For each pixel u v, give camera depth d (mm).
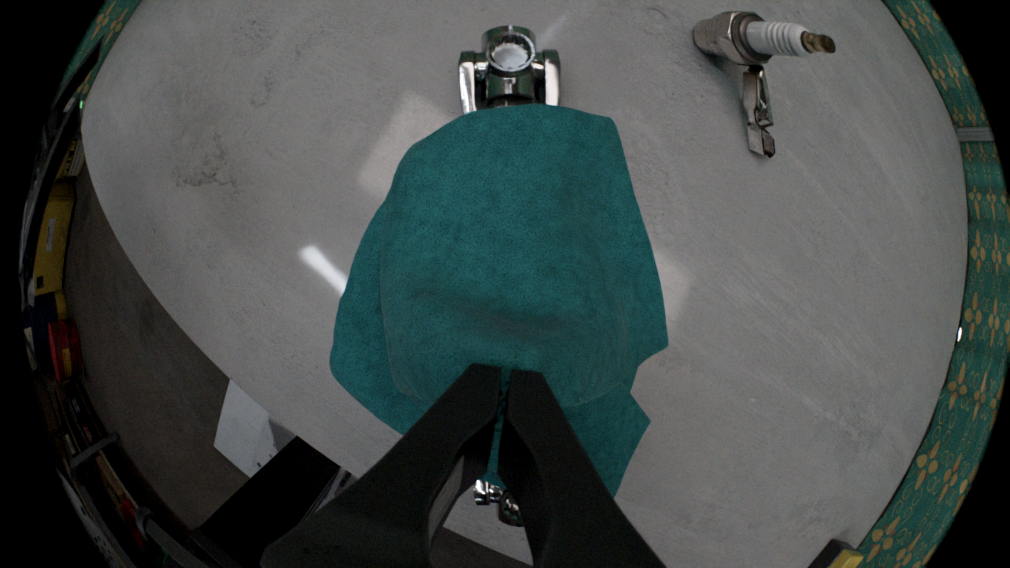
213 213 205
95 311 894
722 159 216
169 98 197
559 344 148
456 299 165
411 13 204
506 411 110
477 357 134
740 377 223
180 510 953
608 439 200
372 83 206
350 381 196
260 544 224
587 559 68
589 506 81
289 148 206
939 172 227
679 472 225
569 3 207
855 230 222
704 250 218
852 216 222
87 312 889
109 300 899
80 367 859
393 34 204
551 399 111
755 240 219
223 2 193
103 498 582
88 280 883
